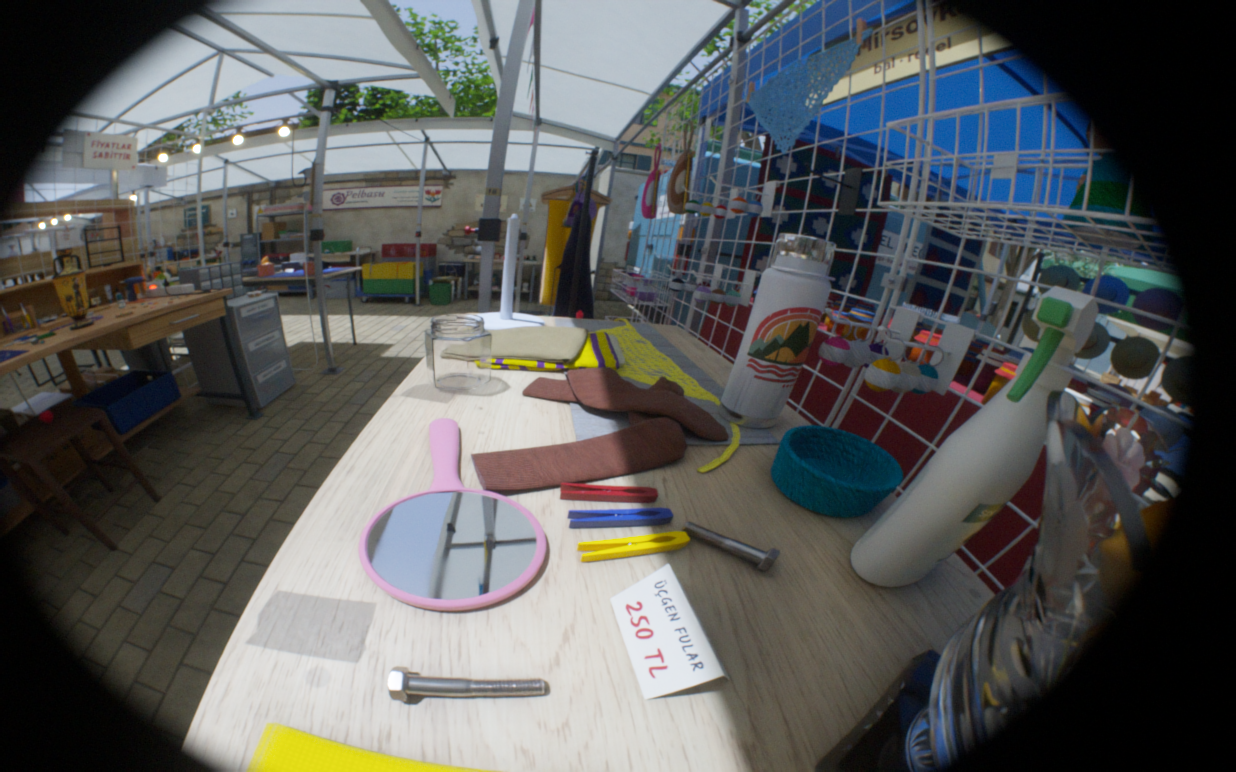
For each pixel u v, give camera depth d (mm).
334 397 1745
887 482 267
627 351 651
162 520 762
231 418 1407
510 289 735
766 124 547
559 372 533
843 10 423
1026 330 1681
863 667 127
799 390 1174
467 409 402
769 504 282
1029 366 112
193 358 1331
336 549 196
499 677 132
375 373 2089
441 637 151
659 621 152
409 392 427
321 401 1687
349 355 2343
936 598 166
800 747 85
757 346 370
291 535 198
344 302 4055
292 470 1160
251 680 94
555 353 530
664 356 644
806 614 172
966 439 151
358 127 2563
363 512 233
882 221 1757
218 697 78
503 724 105
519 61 665
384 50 1003
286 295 4458
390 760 72
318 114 1245
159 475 939
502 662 141
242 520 875
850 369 950
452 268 4511
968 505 140
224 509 894
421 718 101
